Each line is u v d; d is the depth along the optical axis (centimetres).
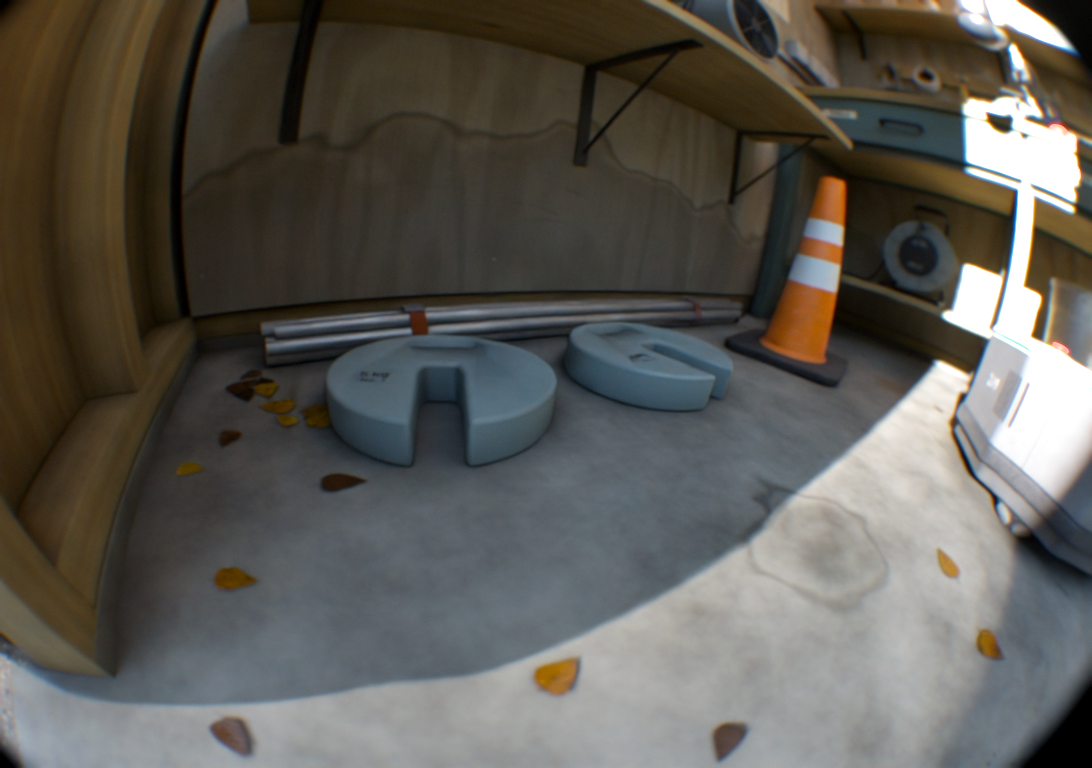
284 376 51.0
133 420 27.5
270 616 19.1
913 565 23.4
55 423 19.8
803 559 26.6
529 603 23.5
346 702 14.8
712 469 39.3
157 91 31.4
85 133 15.7
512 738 14.1
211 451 33.5
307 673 16.0
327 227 56.9
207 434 36.0
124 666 11.1
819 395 61.6
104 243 22.2
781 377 68.2
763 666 17.6
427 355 47.7
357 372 41.5
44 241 17.1
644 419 48.8
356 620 20.4
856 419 53.2
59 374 21.3
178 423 36.8
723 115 74.8
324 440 38.5
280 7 29.4
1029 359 23.3
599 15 37.9
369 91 48.3
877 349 106.9
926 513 30.2
